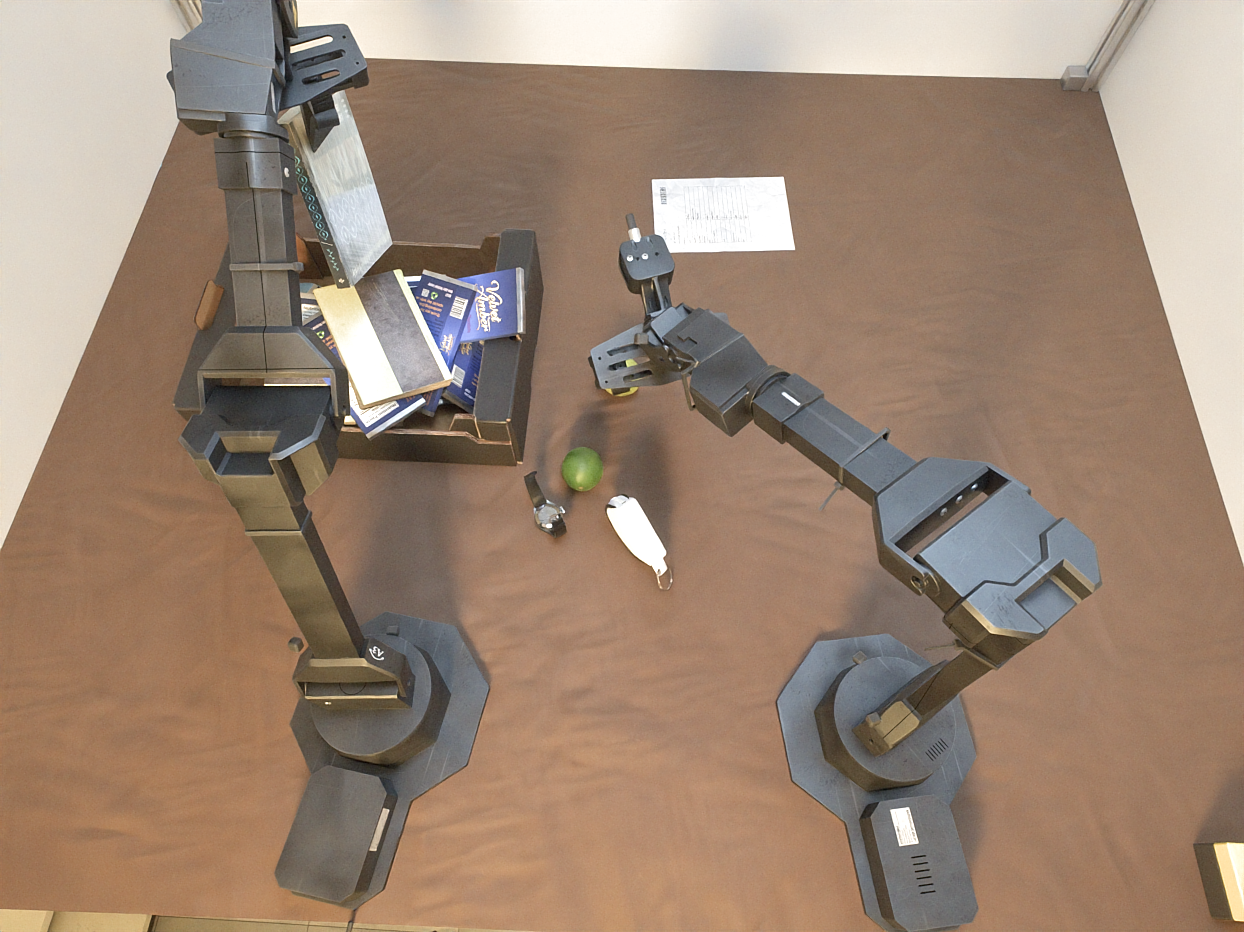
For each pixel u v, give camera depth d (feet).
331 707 2.627
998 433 3.432
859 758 2.593
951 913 2.483
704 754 2.854
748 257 3.857
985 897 2.661
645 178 4.082
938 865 2.540
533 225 3.943
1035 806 2.783
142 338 3.639
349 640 2.306
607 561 3.173
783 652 3.015
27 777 2.820
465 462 3.335
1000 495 1.710
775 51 4.323
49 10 3.342
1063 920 2.633
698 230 3.928
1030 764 2.843
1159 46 3.857
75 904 2.649
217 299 3.306
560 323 3.683
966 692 2.952
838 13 4.120
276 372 1.908
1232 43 3.372
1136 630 3.057
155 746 2.865
